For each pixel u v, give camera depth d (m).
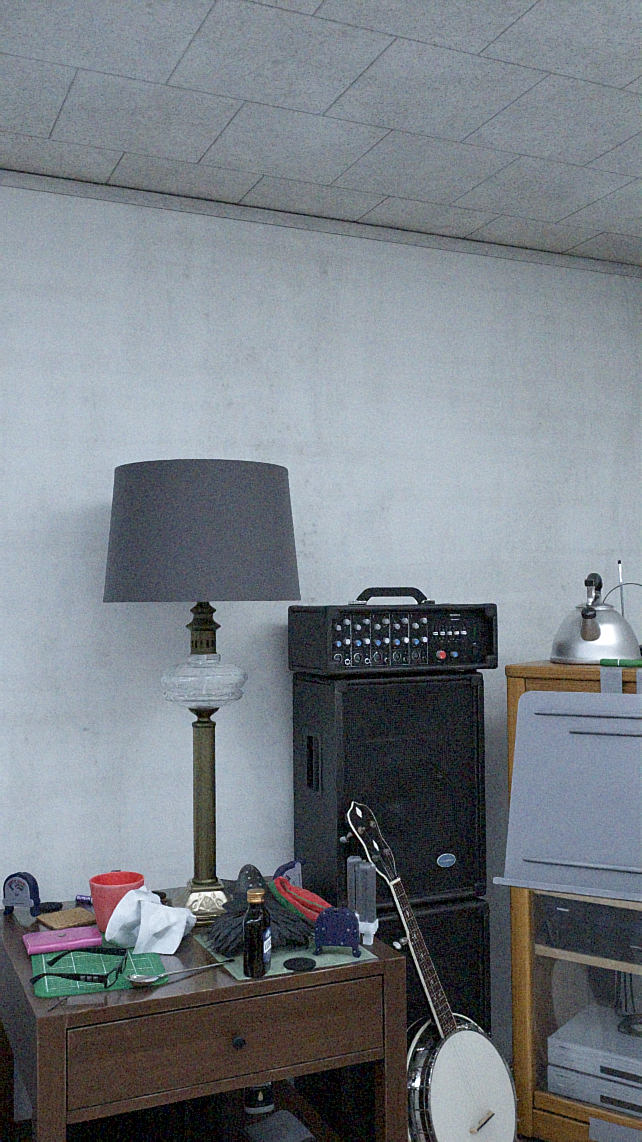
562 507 2.902
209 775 2.151
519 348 2.860
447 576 2.746
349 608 2.297
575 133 2.153
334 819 2.303
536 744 1.734
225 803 2.480
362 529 2.649
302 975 1.817
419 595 2.492
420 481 2.722
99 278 2.396
